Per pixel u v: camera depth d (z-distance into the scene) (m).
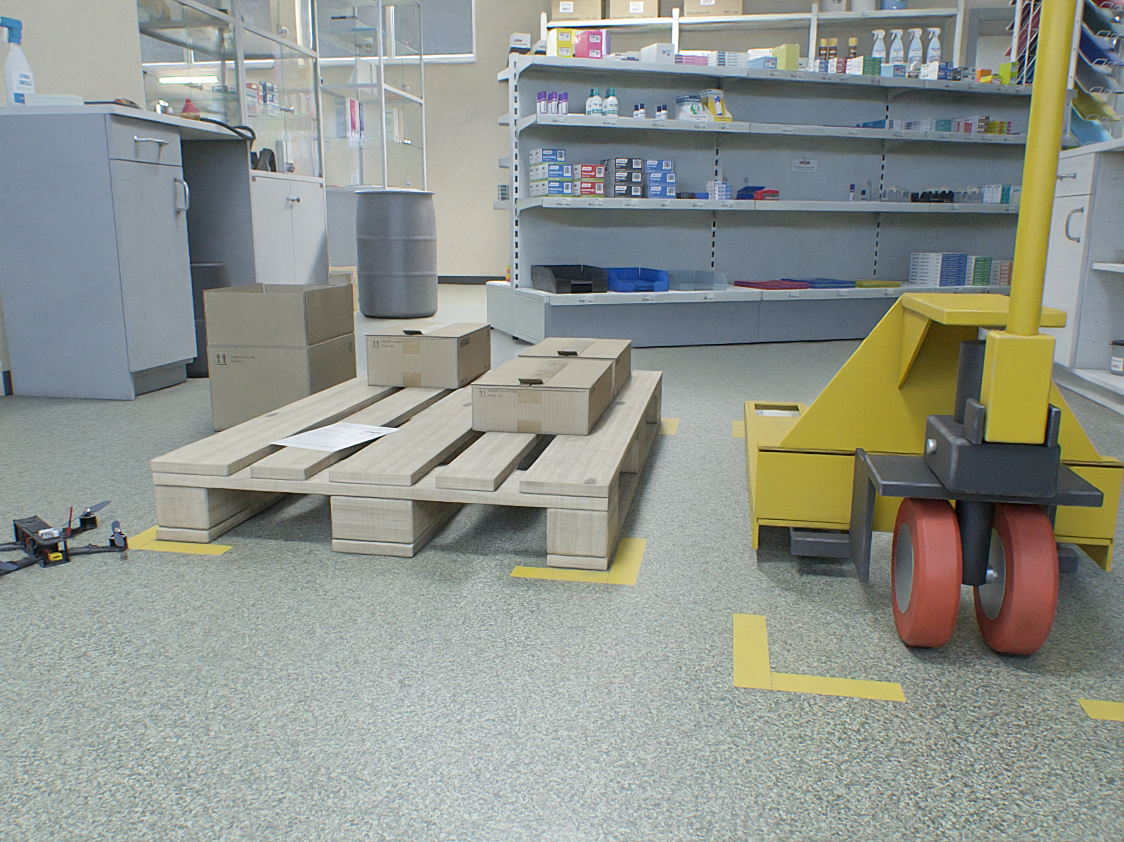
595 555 1.489
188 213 3.654
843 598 1.389
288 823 0.860
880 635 1.263
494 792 0.909
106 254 2.834
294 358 2.402
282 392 2.426
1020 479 1.078
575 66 4.215
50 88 3.121
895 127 4.621
